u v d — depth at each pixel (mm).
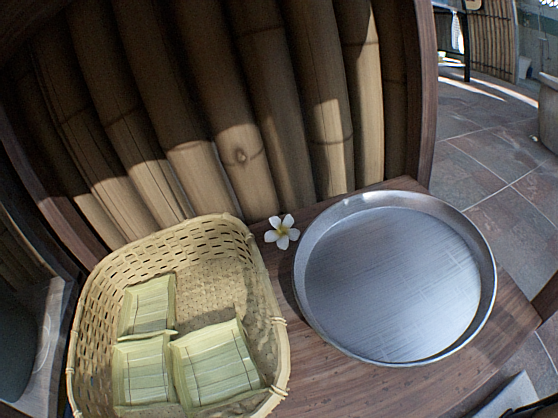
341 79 323
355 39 287
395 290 254
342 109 352
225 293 309
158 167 352
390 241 310
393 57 318
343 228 350
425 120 327
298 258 301
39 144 244
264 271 233
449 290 229
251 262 345
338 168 416
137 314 297
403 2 224
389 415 152
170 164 365
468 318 194
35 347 226
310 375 208
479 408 195
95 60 215
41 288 359
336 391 188
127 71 263
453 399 138
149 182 350
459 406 237
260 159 385
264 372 217
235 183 402
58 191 276
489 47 1791
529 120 940
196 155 346
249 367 220
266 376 214
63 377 265
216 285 322
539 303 151
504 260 417
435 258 268
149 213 415
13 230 298
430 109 316
